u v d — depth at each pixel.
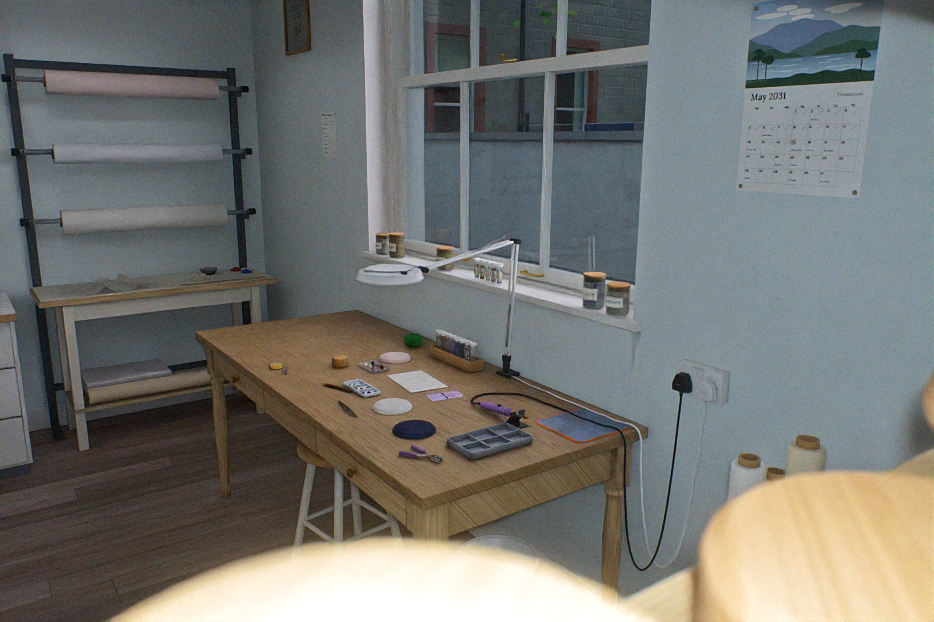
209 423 4.063
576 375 2.328
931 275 1.446
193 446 3.757
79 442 3.681
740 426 1.851
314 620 0.137
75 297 3.545
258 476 3.426
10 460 3.343
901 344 1.509
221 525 2.988
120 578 2.625
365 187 3.327
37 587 2.567
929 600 0.247
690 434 1.985
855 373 1.594
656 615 0.353
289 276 4.216
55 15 3.663
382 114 3.286
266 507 3.137
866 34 1.488
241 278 4.059
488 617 0.139
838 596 0.250
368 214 3.339
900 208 1.478
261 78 4.190
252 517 3.053
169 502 3.175
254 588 0.155
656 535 2.132
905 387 1.513
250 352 2.786
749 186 1.746
